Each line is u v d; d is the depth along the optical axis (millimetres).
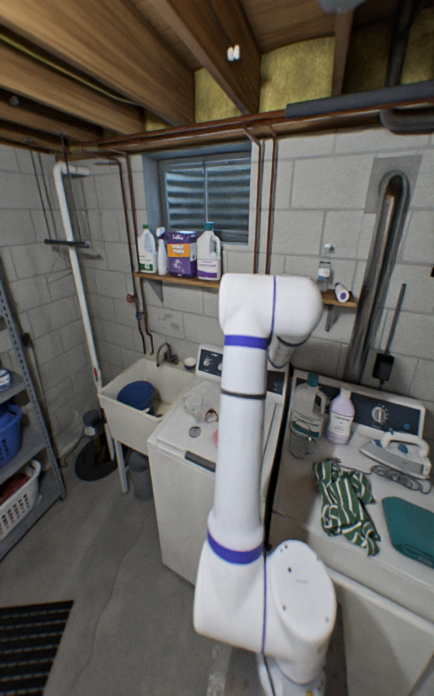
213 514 602
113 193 1798
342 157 1158
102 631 1341
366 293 1197
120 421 1626
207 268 1487
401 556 816
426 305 1192
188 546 1369
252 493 563
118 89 873
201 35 645
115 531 1760
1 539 1613
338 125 1117
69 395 2301
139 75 940
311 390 1173
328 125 1132
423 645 776
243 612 523
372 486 1024
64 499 1955
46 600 1447
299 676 523
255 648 520
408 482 1039
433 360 1250
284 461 1125
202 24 643
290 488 1016
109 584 1510
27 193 1773
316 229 1296
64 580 1526
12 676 1204
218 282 1463
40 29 616
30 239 1828
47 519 1828
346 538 844
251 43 1003
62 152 1809
